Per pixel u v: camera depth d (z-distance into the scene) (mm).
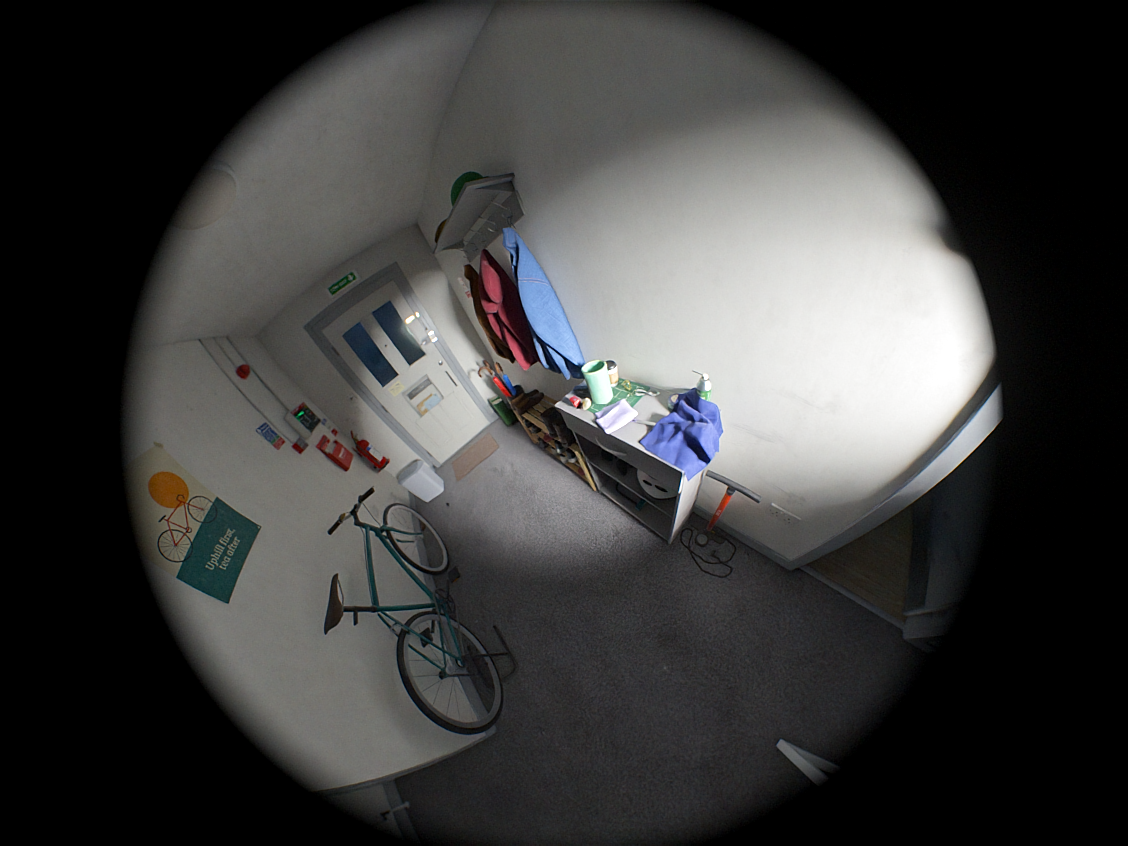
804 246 226
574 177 459
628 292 661
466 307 1992
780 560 770
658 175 329
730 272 386
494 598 1246
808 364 356
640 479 1022
